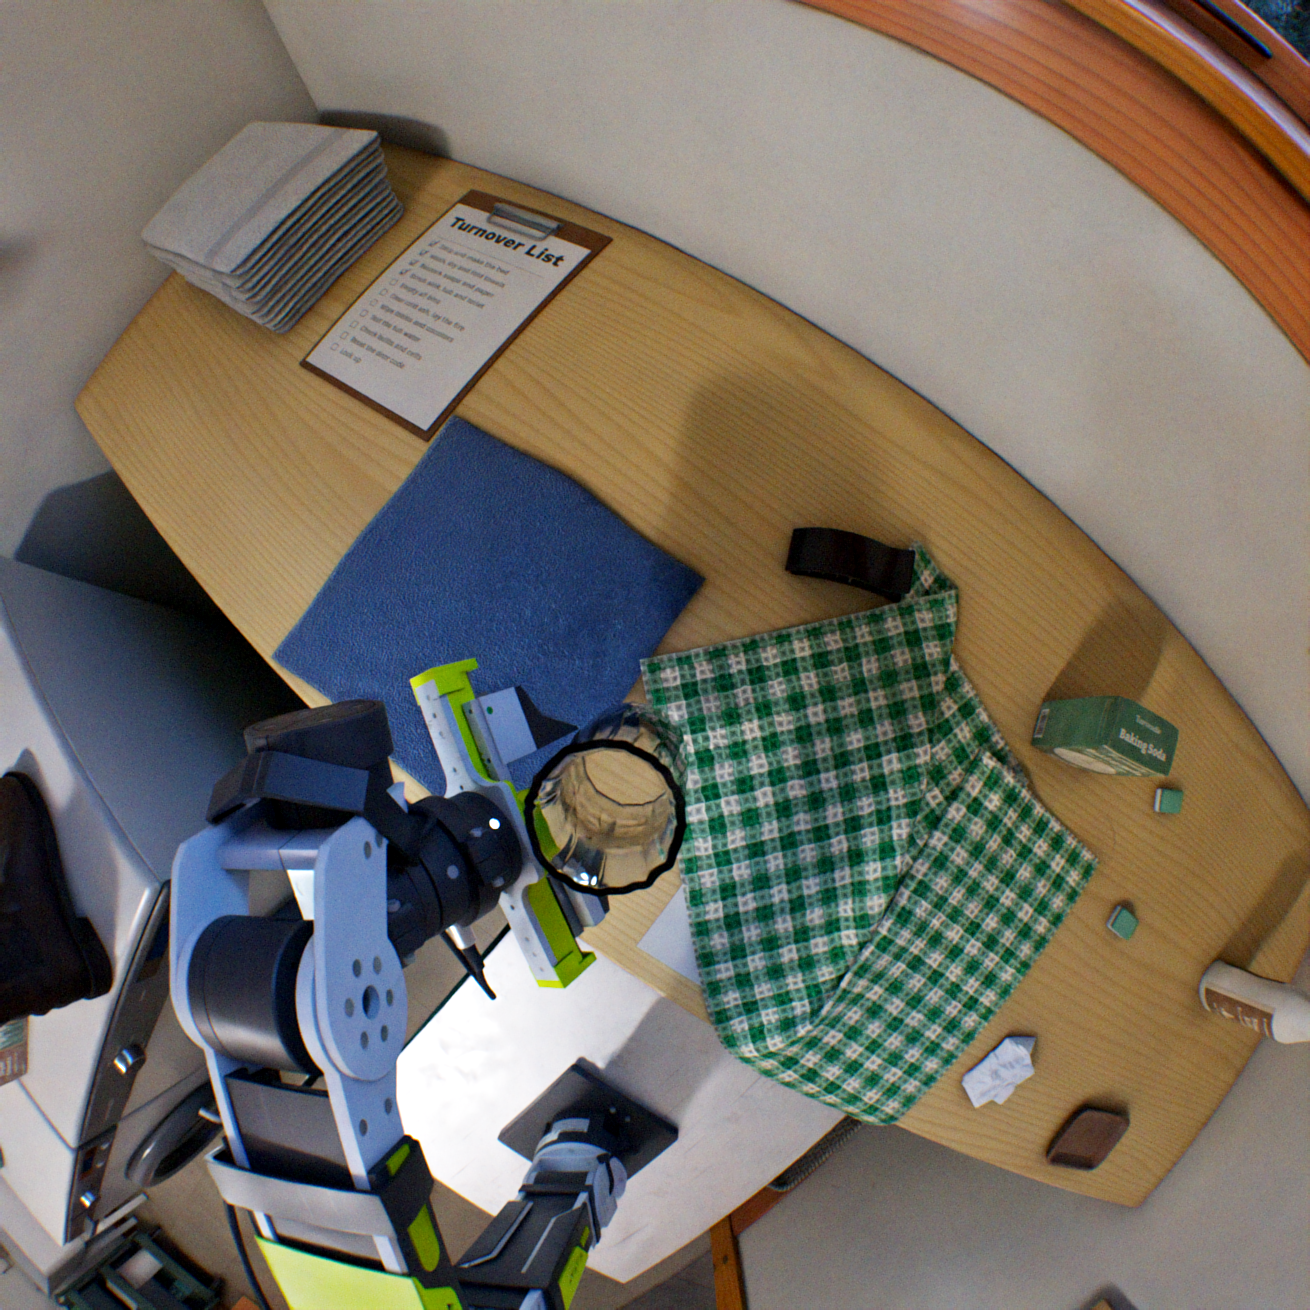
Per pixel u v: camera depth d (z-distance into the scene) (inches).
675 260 22.60
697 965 18.74
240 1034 5.08
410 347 21.97
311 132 18.17
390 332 22.11
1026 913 18.76
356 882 6.68
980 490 21.09
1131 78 5.57
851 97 11.53
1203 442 12.94
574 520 20.78
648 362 21.85
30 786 16.32
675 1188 19.23
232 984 5.27
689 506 21.01
